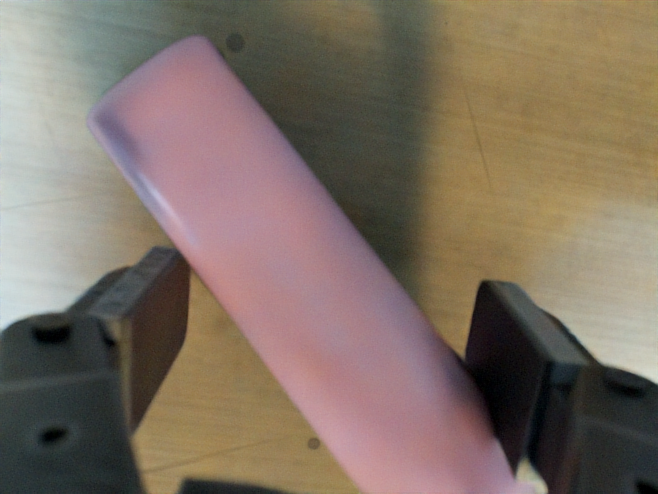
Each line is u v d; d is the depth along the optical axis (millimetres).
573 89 152
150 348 93
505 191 153
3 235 138
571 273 157
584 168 155
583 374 76
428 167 149
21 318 75
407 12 145
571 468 51
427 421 93
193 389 148
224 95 106
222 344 148
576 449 51
